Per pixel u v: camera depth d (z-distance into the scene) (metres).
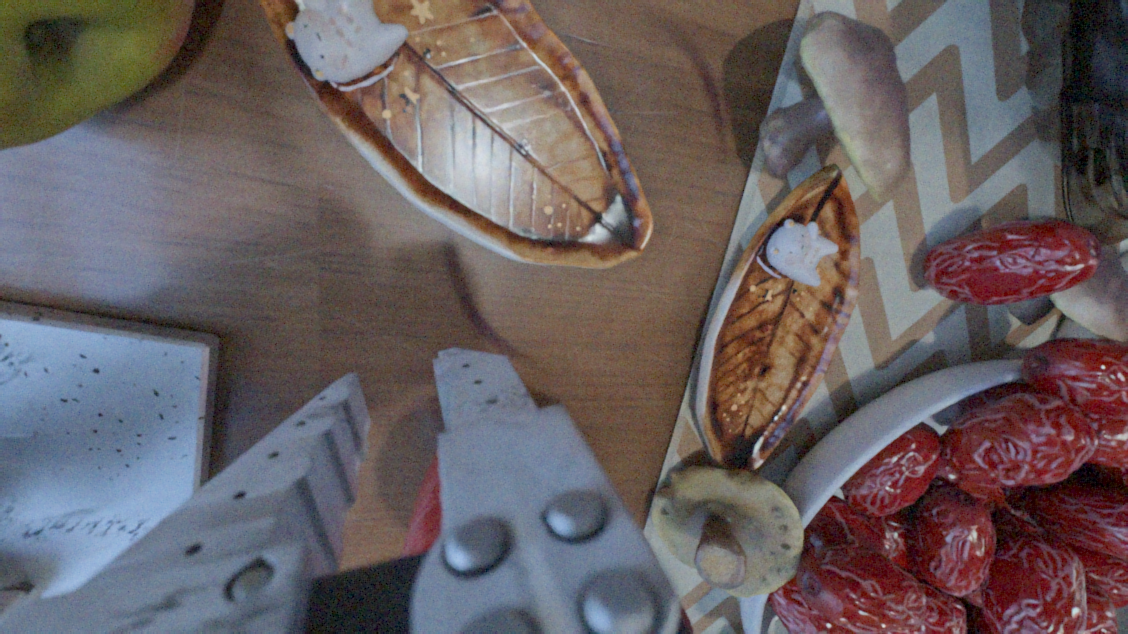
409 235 0.139
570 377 0.172
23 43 0.072
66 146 0.113
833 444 0.191
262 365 0.144
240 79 0.116
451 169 0.131
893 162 0.115
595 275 0.159
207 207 0.124
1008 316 0.214
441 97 0.124
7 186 0.113
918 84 0.159
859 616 0.160
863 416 0.191
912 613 0.163
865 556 0.172
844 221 0.165
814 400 0.205
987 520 0.183
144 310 0.130
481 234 0.137
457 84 0.124
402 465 0.169
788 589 0.195
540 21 0.119
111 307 0.128
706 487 0.187
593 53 0.133
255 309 0.137
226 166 0.122
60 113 0.088
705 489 0.188
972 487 0.200
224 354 0.140
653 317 0.171
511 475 0.051
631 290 0.164
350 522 0.173
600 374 0.174
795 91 0.150
